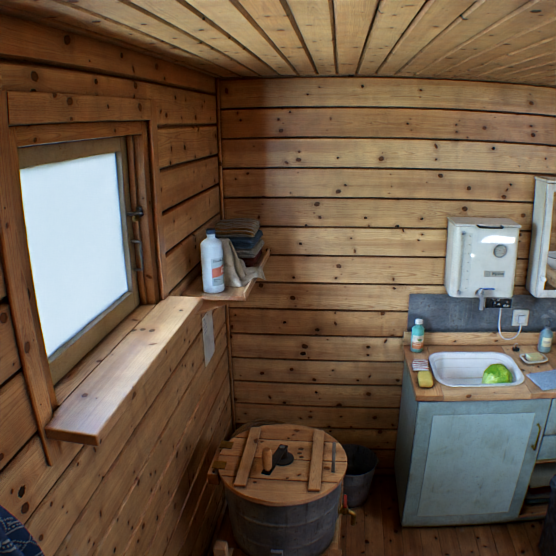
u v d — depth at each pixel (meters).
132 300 1.495
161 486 1.571
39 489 0.866
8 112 0.764
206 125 2.165
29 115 0.828
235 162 2.334
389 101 2.173
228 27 1.064
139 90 1.364
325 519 1.584
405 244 2.348
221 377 2.462
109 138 1.304
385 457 2.694
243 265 2.058
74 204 1.167
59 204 1.097
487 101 2.114
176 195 1.739
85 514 1.044
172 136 1.671
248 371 2.634
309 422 2.681
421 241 2.334
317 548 1.613
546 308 2.327
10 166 0.784
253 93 2.234
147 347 1.251
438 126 2.176
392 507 2.447
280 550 1.560
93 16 0.846
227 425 2.614
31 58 0.833
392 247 2.359
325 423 2.671
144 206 1.472
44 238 1.038
